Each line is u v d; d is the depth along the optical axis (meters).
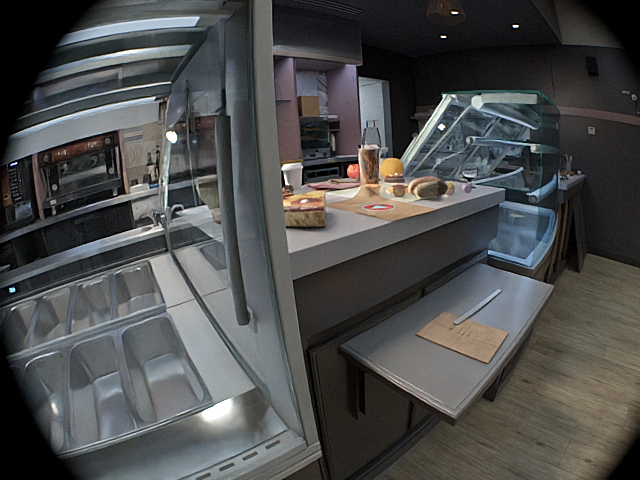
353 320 0.727
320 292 0.596
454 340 0.617
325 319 0.621
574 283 2.322
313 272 0.546
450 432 1.178
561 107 2.719
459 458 1.029
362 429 0.858
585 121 2.544
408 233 0.696
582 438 0.907
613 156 2.387
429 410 0.470
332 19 2.476
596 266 2.587
